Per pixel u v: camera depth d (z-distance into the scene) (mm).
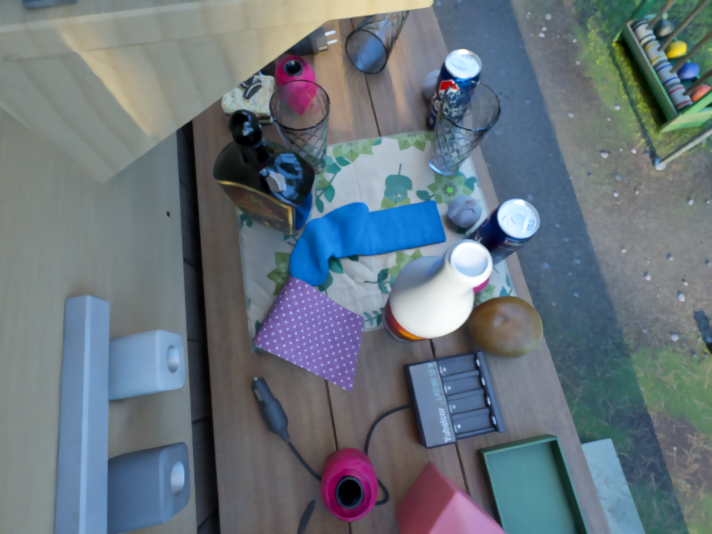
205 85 249
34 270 238
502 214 450
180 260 477
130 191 380
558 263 1402
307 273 537
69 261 272
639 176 1523
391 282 543
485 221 477
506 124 1590
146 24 197
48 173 266
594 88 1657
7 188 229
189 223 645
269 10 202
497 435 483
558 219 1458
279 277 543
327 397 495
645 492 1171
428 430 455
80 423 235
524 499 458
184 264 590
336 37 686
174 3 192
